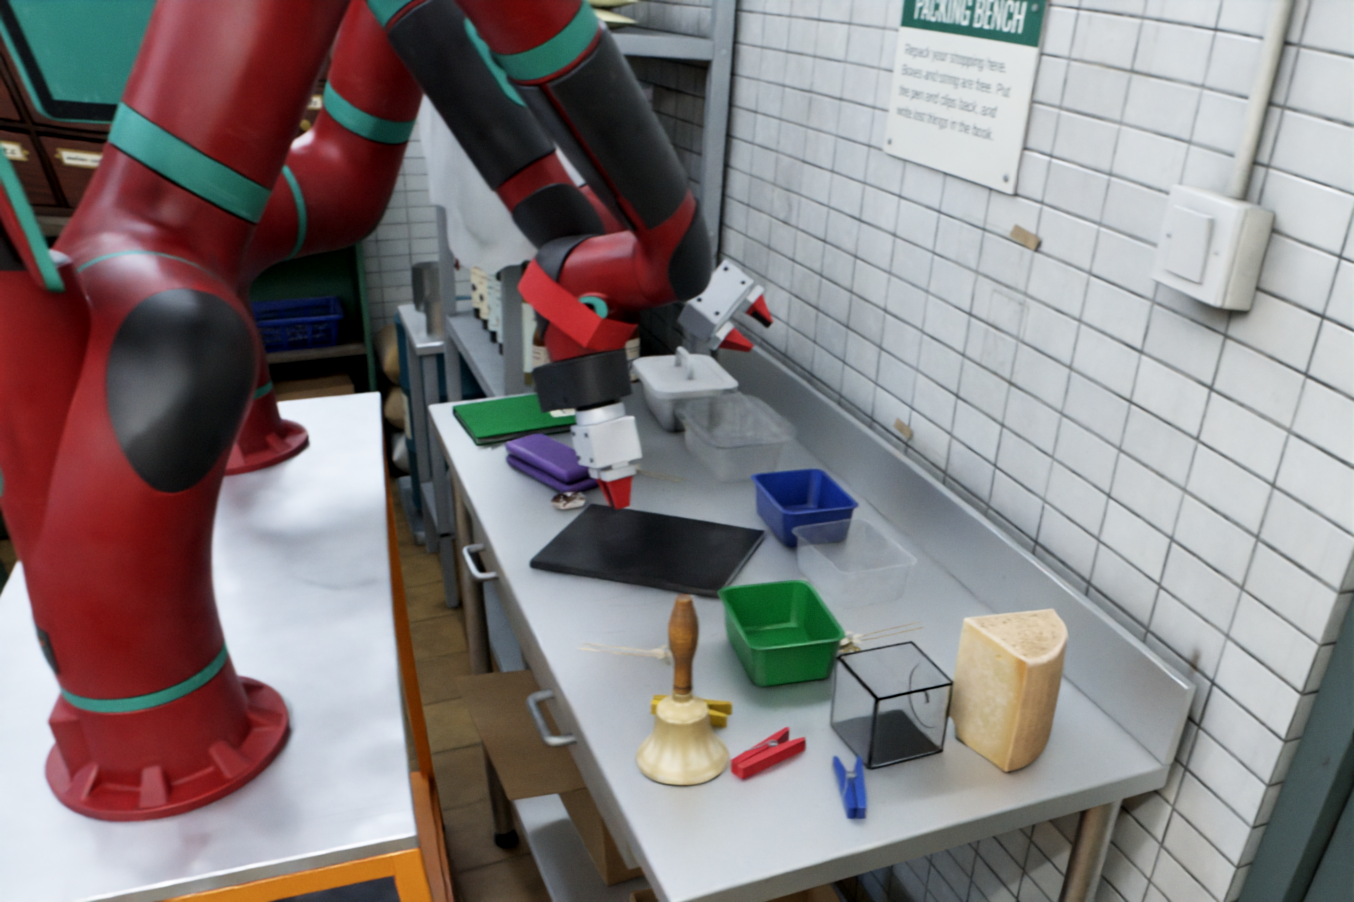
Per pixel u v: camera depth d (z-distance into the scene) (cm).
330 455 129.0
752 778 94.5
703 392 148.5
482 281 197.9
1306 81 74.4
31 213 49.3
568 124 78.9
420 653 246.2
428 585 270.3
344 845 77.2
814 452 152.2
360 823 79.3
